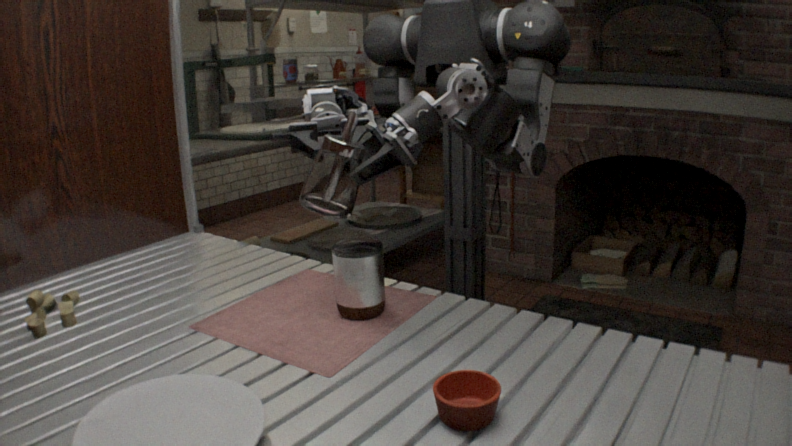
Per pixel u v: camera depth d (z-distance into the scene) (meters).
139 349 0.702
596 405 0.568
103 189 1.073
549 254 2.797
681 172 3.301
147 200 1.167
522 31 0.866
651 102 2.295
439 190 3.559
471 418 0.515
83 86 0.996
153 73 1.128
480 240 1.086
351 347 0.704
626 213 3.304
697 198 3.009
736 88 2.018
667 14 2.315
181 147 1.207
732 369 0.581
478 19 0.914
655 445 0.472
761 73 2.146
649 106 2.305
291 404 0.581
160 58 1.136
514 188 2.837
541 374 0.620
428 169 3.571
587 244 3.193
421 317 0.786
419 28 0.984
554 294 2.697
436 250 3.438
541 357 0.660
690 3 2.243
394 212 3.252
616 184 3.376
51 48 0.920
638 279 2.803
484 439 0.511
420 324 0.764
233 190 4.357
